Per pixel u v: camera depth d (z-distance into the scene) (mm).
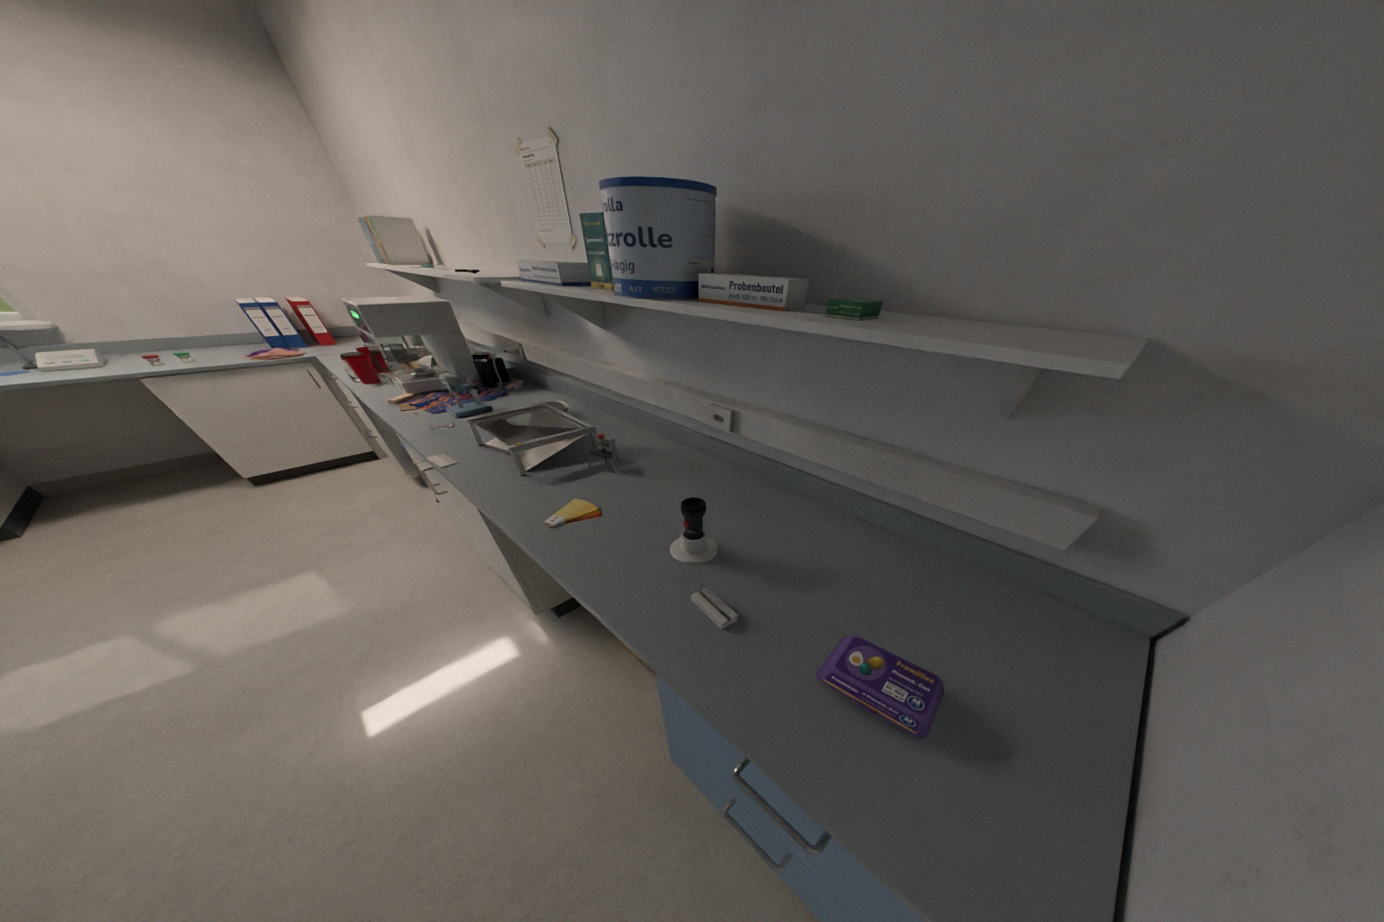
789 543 898
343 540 2012
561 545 868
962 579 812
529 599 1455
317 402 2388
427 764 1152
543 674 1408
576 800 1087
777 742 527
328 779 1112
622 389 1368
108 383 2201
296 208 2333
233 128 2061
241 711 1266
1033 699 591
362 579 1782
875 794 479
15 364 1943
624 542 884
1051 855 434
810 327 582
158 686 1329
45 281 1940
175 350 2281
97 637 1484
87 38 1716
